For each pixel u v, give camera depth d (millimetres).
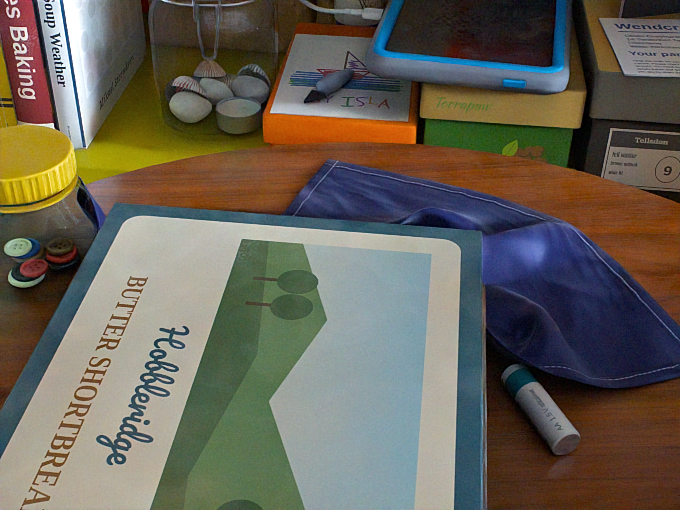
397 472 335
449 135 744
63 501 323
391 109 755
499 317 513
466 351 385
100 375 372
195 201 607
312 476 333
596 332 510
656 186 745
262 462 338
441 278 423
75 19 759
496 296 520
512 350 493
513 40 744
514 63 711
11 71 768
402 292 415
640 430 456
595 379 474
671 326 515
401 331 395
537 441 450
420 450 343
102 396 363
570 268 554
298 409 359
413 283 420
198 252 436
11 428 349
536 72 692
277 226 453
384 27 747
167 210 462
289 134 751
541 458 442
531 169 643
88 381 369
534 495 425
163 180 626
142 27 931
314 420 354
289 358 381
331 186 620
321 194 613
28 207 494
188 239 444
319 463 338
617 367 489
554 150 741
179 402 361
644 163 735
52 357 379
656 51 718
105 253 434
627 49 720
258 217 459
